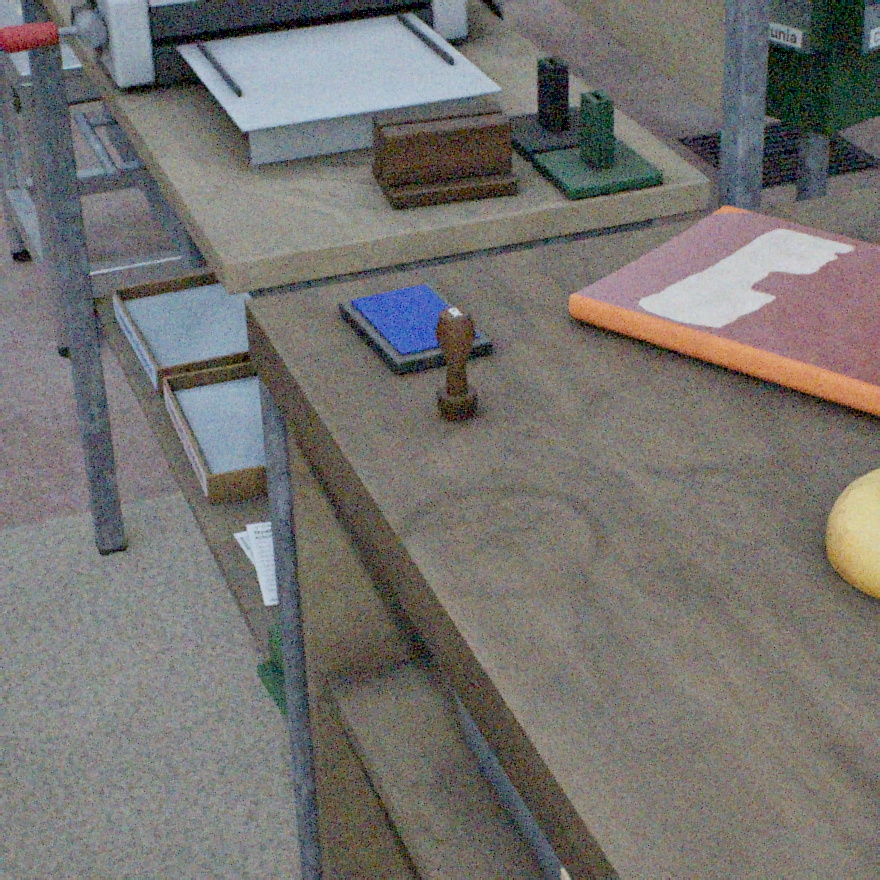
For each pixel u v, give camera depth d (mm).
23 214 3303
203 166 1449
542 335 1145
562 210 1368
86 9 1615
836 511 925
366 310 1157
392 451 1033
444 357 1047
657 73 4227
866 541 902
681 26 1456
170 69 1588
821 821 770
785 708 833
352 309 1163
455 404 1052
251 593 1892
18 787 2215
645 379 1094
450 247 1351
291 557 1459
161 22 1568
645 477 1002
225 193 1402
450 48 1553
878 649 867
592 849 770
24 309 3304
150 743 2276
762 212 1291
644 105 4058
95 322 2472
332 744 1358
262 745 2266
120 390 3039
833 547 918
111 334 2392
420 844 1184
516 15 4611
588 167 1396
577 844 787
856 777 792
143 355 2295
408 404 1078
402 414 1068
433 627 931
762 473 1001
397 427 1056
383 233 1331
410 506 985
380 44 1567
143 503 2743
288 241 1325
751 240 1208
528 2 4695
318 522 1271
